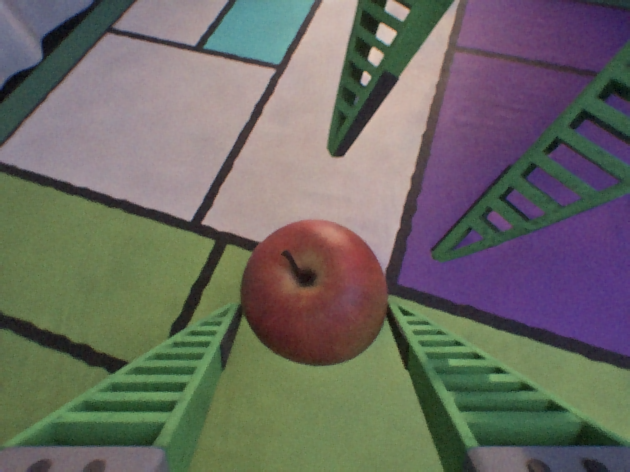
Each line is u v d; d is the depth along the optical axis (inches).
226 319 5.92
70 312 14.14
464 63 20.01
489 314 13.70
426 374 4.38
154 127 18.43
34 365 13.27
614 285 14.09
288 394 12.61
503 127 17.86
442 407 3.83
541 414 3.64
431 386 4.19
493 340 13.26
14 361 13.35
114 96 19.52
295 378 12.84
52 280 14.77
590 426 3.49
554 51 20.27
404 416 12.21
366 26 5.50
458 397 3.92
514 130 17.75
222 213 16.01
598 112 3.59
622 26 21.11
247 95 19.30
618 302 13.78
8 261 15.21
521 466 3.04
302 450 11.84
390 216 15.73
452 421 3.57
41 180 17.09
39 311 14.19
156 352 4.92
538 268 14.48
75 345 13.56
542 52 20.26
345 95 5.76
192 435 4.00
